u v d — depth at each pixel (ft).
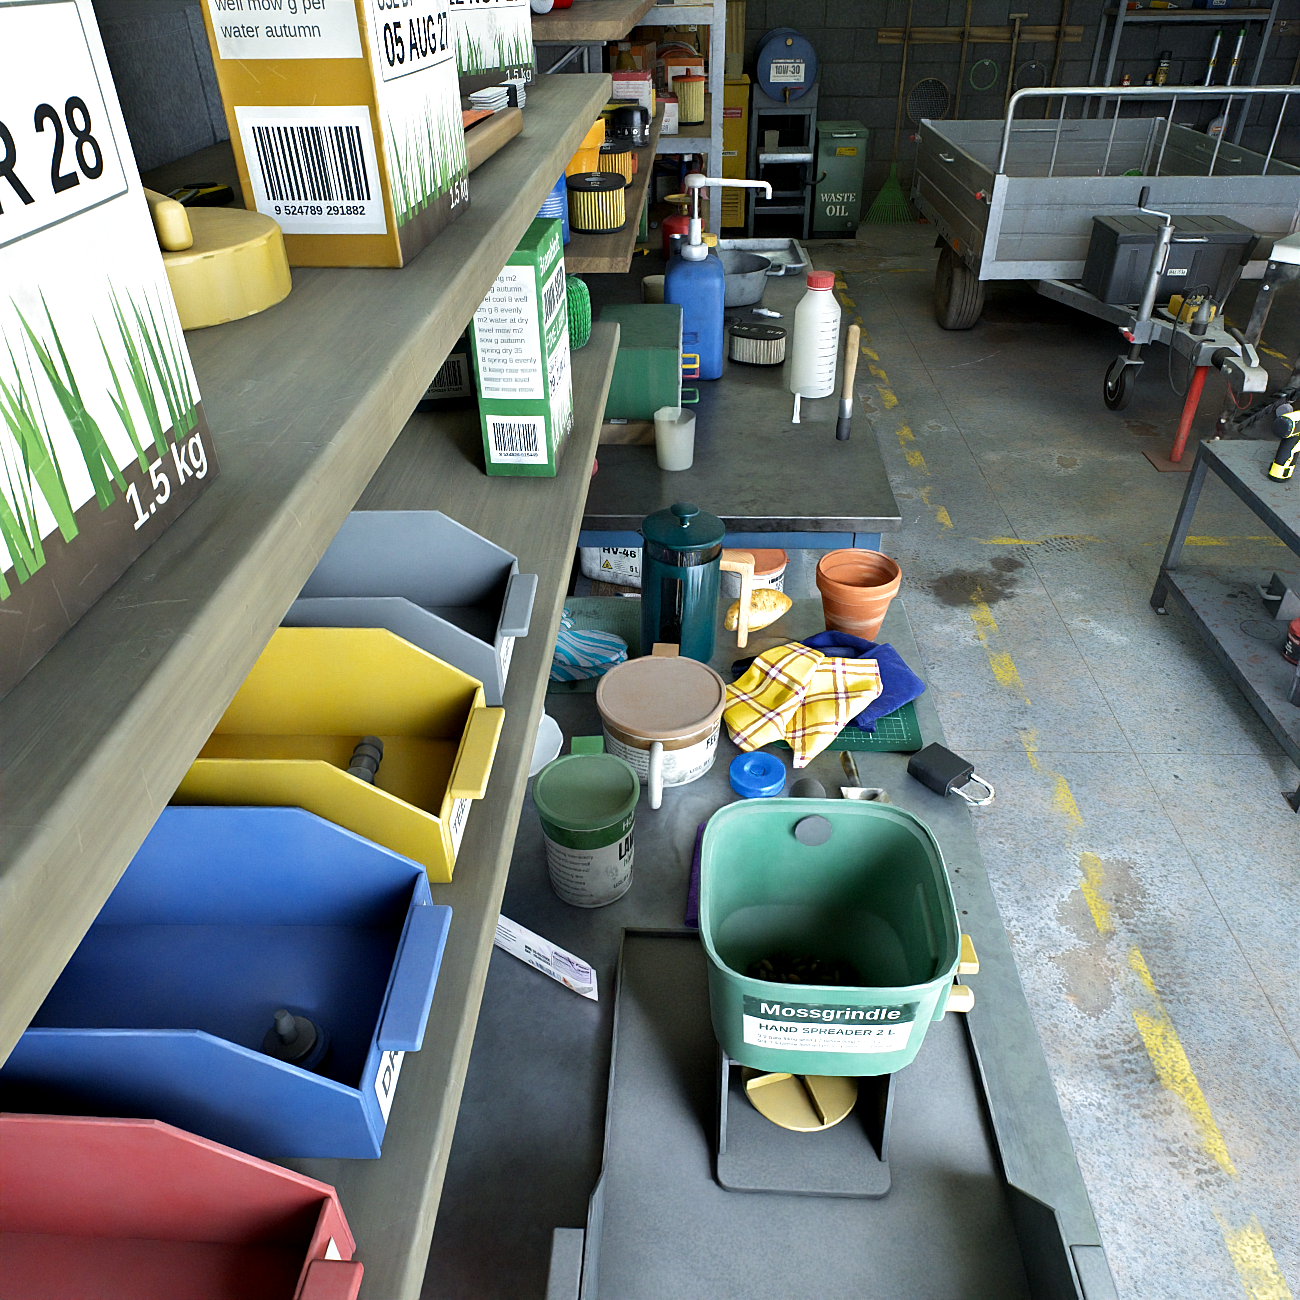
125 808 0.558
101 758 0.541
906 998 2.027
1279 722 7.746
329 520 0.866
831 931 2.593
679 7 9.596
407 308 1.219
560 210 4.683
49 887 0.493
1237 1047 5.940
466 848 1.699
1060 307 18.214
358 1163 1.257
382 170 1.304
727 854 2.468
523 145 2.258
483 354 2.704
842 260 21.177
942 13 21.780
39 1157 1.078
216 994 1.449
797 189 23.876
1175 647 9.336
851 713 3.934
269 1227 1.139
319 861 1.468
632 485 5.657
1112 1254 5.008
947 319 16.745
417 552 2.225
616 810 3.061
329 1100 1.184
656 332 6.067
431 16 1.433
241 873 1.486
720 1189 2.511
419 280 1.324
